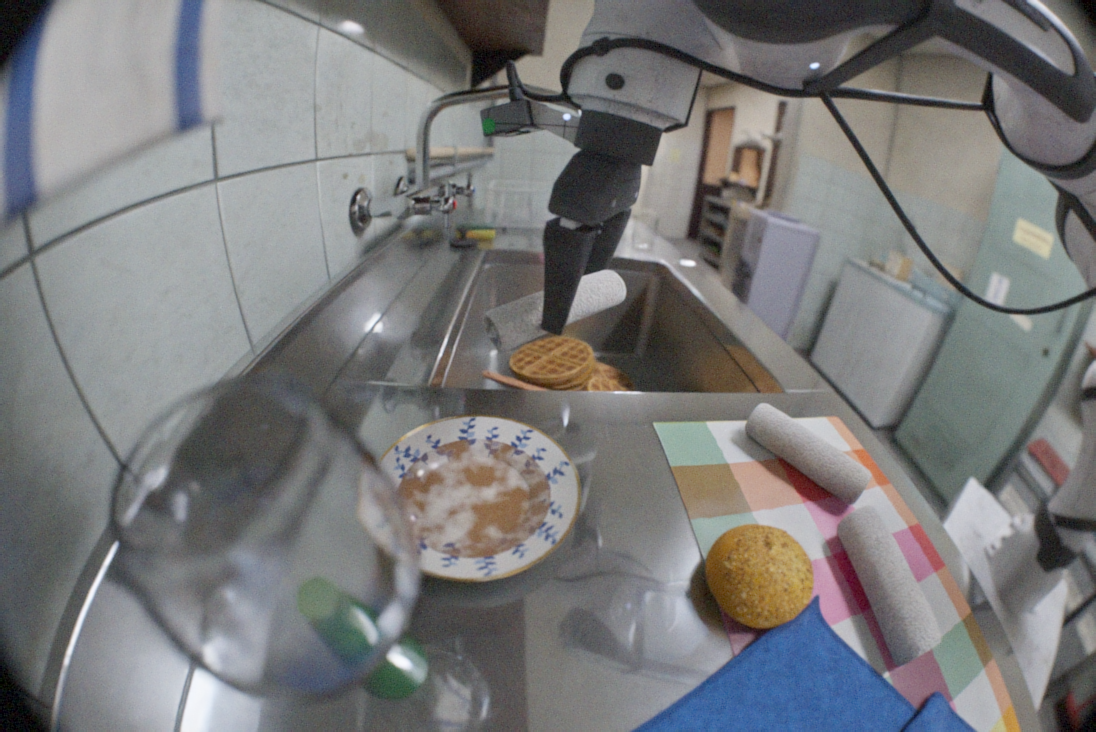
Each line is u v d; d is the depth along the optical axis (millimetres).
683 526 244
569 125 243
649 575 211
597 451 305
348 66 299
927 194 1440
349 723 111
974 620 129
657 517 251
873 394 1683
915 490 262
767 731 115
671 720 130
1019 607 186
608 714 136
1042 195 523
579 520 246
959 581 165
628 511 255
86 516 72
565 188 212
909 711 94
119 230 96
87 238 74
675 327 757
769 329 557
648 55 176
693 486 276
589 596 197
